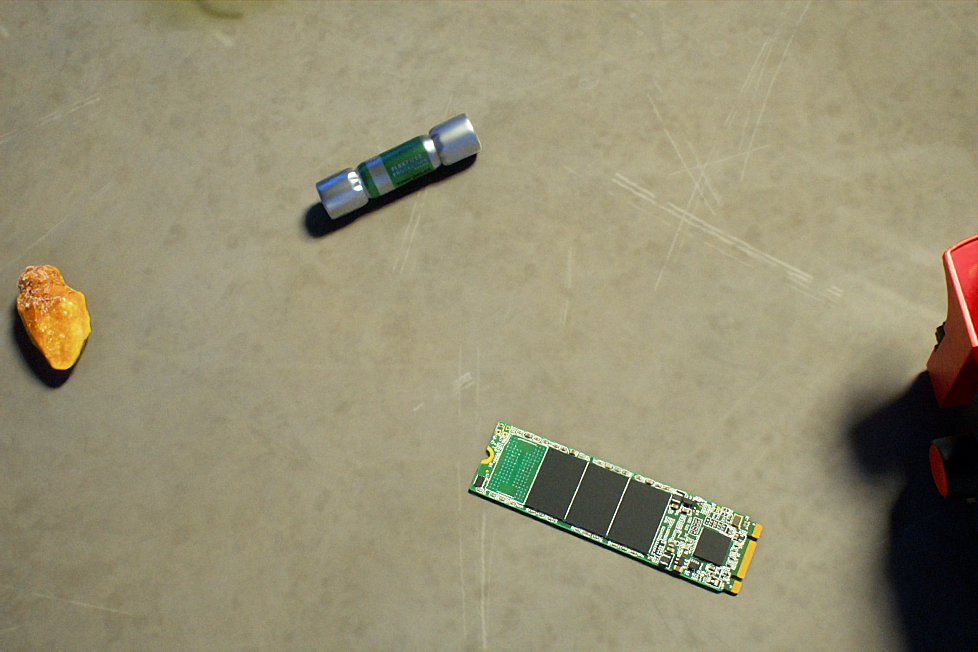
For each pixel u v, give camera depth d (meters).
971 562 0.311
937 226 0.344
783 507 0.325
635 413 0.343
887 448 0.325
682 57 0.380
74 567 0.360
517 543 0.336
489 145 0.382
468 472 0.346
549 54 0.390
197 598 0.349
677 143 0.370
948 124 0.355
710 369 0.343
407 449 0.352
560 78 0.386
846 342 0.338
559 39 0.391
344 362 0.366
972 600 0.308
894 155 0.354
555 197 0.371
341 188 0.372
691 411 0.340
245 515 0.355
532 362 0.354
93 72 0.424
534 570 0.333
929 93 0.359
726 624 0.318
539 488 0.338
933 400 0.327
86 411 0.377
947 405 0.322
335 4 0.414
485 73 0.392
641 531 0.328
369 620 0.337
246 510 0.355
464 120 0.371
